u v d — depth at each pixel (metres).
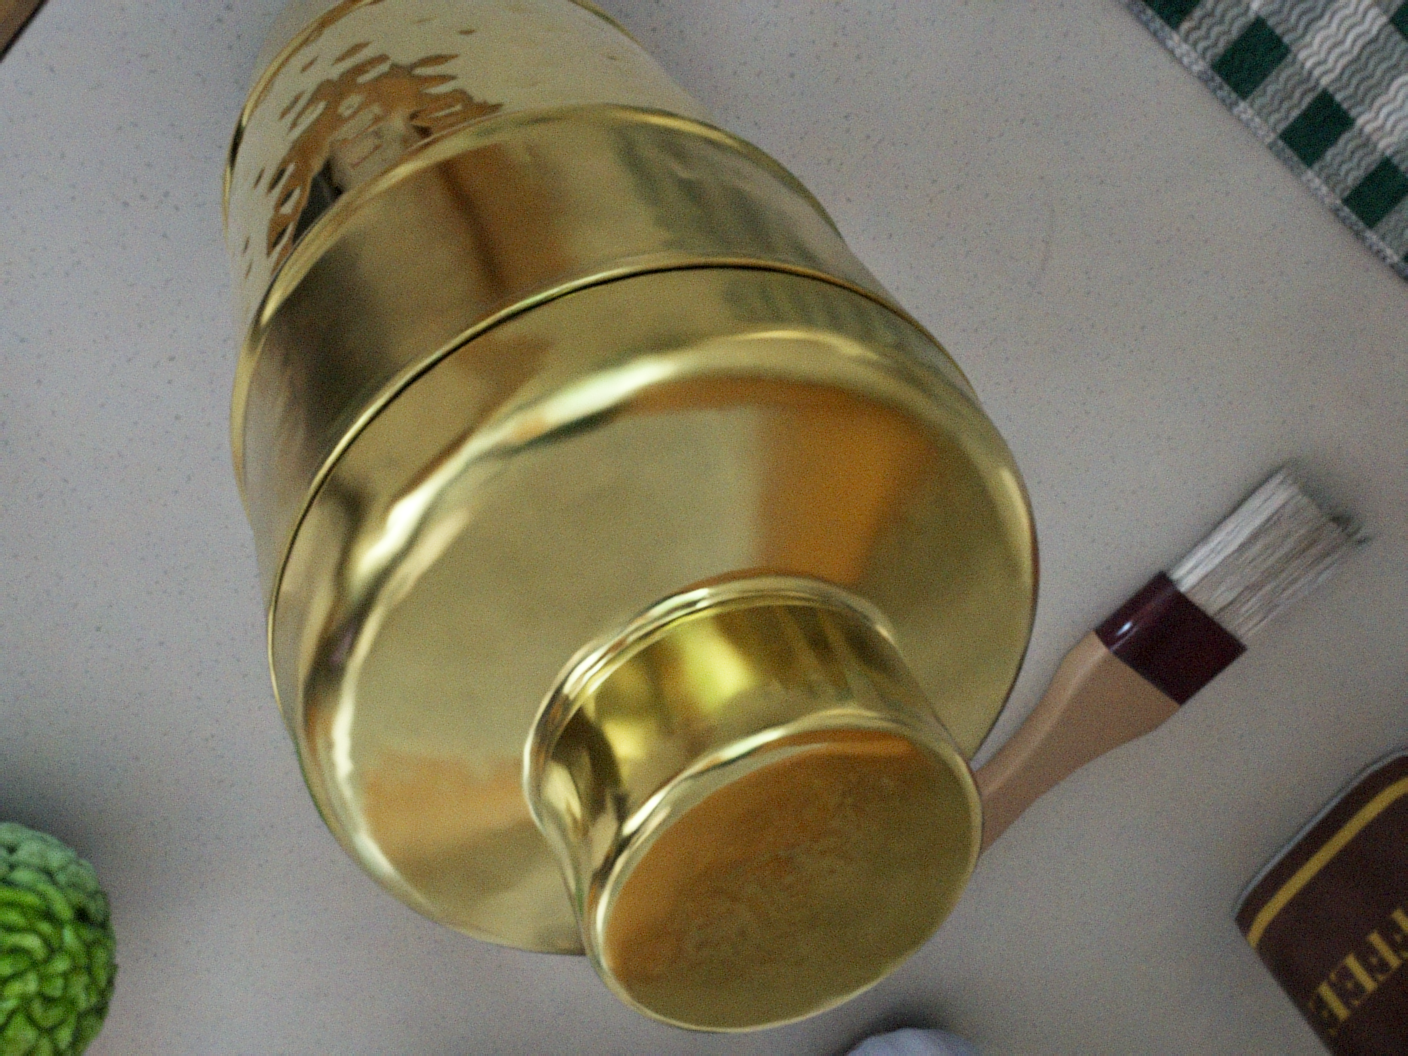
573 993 0.531
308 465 0.206
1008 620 0.221
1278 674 0.551
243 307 0.258
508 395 0.188
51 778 0.425
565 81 0.250
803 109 0.386
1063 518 0.483
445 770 0.202
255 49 0.342
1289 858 0.599
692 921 0.186
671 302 0.195
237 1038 0.495
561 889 0.218
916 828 0.189
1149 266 0.442
